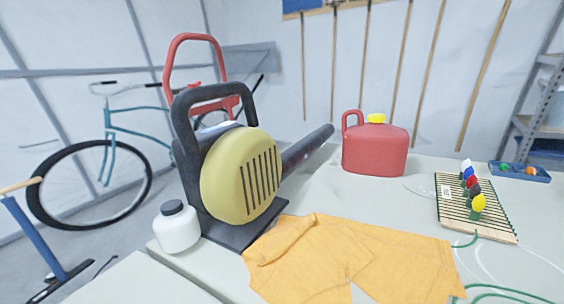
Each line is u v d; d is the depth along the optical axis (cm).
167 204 46.9
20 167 167.4
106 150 168.7
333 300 37.4
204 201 44.7
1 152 160.1
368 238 47.4
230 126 53.9
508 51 179.4
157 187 222.7
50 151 177.2
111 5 194.1
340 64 240.1
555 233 49.2
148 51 220.4
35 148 171.1
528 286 39.4
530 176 65.6
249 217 49.4
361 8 213.0
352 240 46.0
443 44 194.5
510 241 46.0
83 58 184.0
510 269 42.1
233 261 45.8
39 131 171.3
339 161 83.9
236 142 44.3
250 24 276.3
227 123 56.1
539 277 40.8
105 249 154.1
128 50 207.1
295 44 256.8
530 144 158.6
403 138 65.9
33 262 150.9
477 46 185.7
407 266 41.8
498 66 184.5
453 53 193.6
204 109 102.4
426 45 199.8
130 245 155.0
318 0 223.4
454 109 207.2
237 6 276.3
